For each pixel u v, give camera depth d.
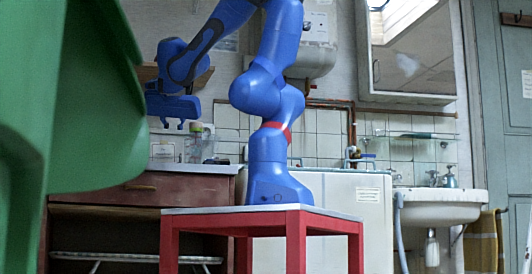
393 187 3.007
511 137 3.155
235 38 3.090
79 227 2.797
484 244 2.728
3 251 0.282
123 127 0.421
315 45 2.845
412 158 3.055
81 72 0.407
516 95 3.220
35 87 0.237
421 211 2.634
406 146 3.064
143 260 2.338
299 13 1.995
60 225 2.789
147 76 2.878
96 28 0.420
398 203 2.526
